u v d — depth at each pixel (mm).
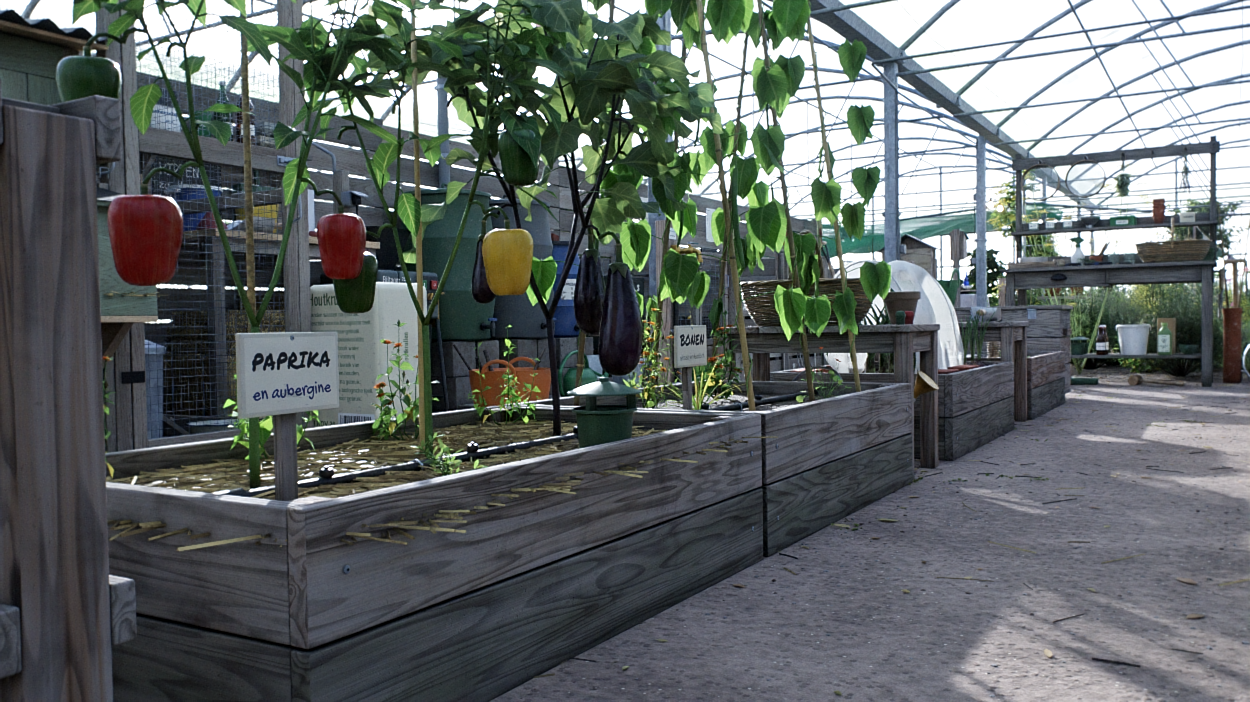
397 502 1087
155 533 1099
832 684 1259
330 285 3735
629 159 1991
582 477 1395
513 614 1261
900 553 1966
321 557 996
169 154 3208
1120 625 1482
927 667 1315
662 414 2001
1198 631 1449
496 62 1622
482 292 1771
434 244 5368
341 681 1018
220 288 3937
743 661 1350
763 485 1958
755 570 1848
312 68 1443
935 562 1890
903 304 3056
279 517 998
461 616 1176
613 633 1464
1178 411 4803
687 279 2152
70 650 785
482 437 1842
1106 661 1324
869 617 1544
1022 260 7265
